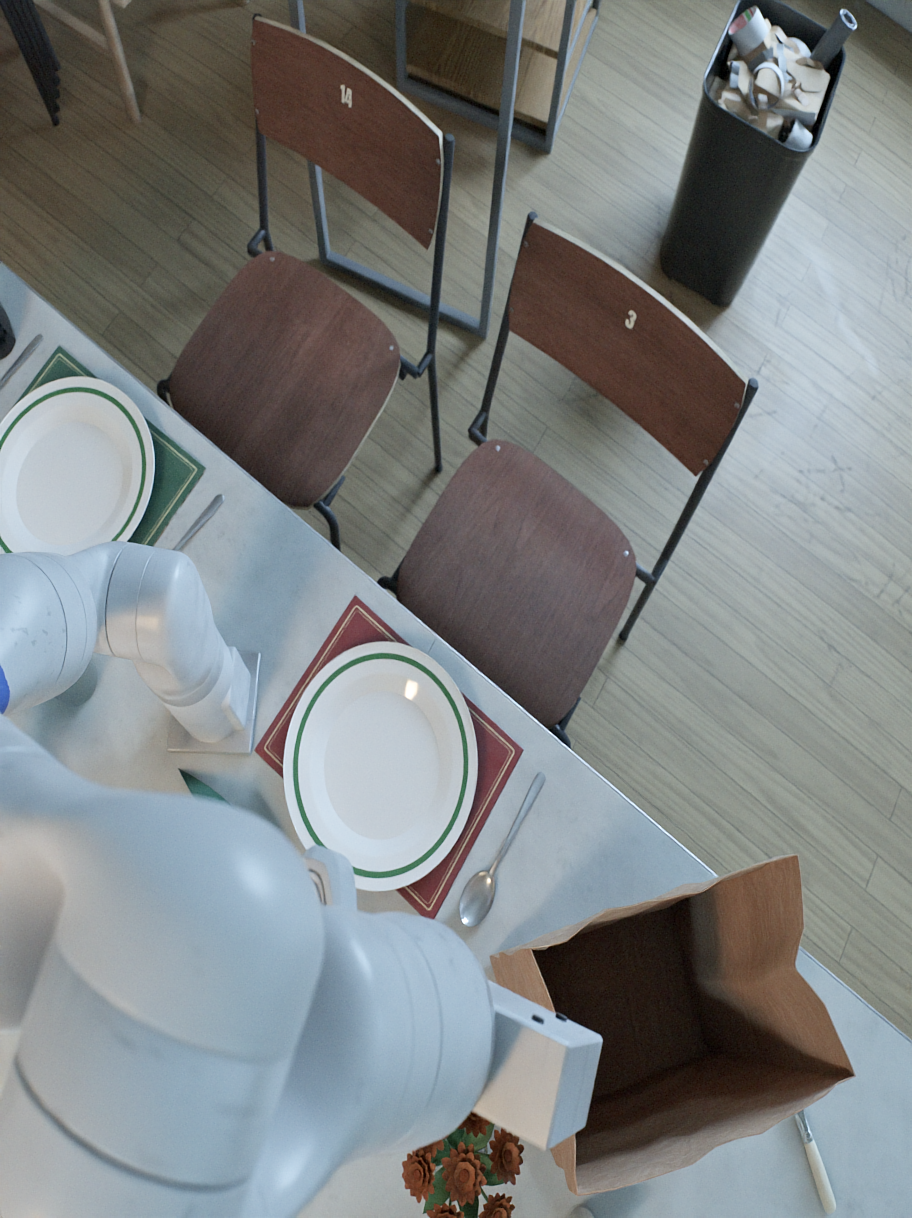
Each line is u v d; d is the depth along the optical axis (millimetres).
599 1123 842
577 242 1221
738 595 1970
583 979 1000
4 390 1195
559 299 1301
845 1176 947
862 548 2024
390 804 1039
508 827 1049
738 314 2207
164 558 777
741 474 2066
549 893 1029
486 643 1429
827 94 1888
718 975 874
